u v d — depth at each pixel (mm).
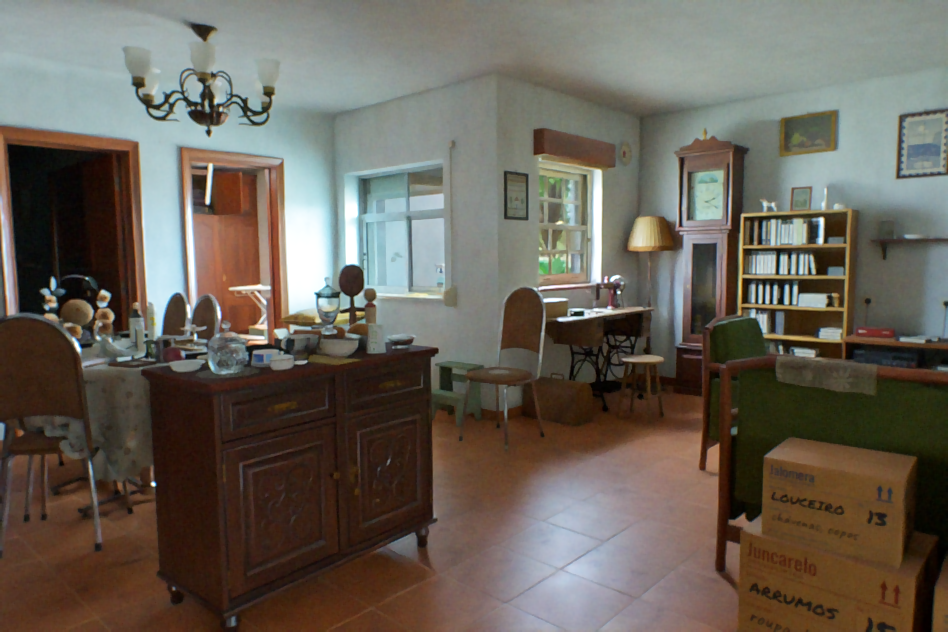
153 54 4142
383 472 2544
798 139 5235
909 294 4816
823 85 5069
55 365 2630
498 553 2704
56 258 6334
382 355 2501
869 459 1959
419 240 6706
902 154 4769
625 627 2157
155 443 2270
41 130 4264
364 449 2467
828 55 4303
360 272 2845
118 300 4903
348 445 2406
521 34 3838
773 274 5253
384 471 2547
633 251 6199
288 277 5690
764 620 2016
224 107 3794
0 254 4157
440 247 6933
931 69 4627
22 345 2588
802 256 5097
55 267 6360
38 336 2591
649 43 4024
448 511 3156
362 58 4268
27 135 4217
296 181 5696
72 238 6016
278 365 2186
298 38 3869
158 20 3556
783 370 2335
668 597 2343
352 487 2431
